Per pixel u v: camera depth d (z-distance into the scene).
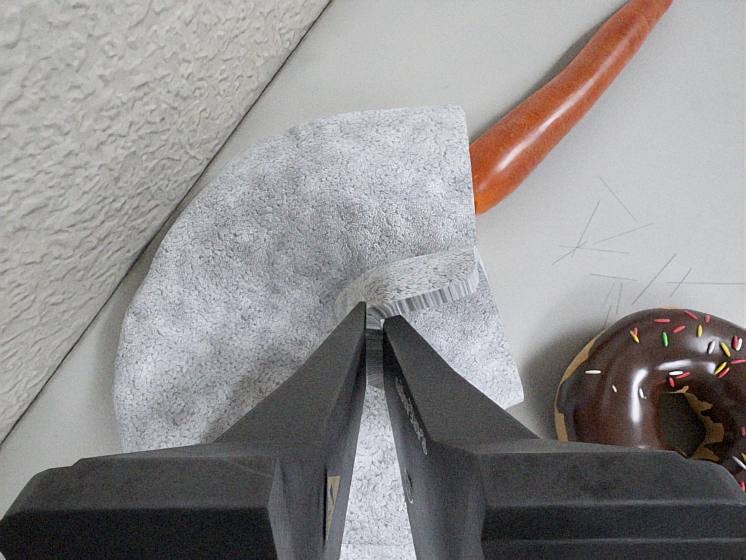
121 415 0.187
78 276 0.203
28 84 0.145
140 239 0.226
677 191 0.220
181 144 0.219
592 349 0.181
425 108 0.178
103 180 0.189
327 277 0.187
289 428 0.075
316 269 0.185
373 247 0.172
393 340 0.103
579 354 0.186
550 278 0.212
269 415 0.078
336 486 0.085
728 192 0.219
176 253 0.194
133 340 0.192
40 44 0.142
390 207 0.167
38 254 0.179
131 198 0.208
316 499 0.071
